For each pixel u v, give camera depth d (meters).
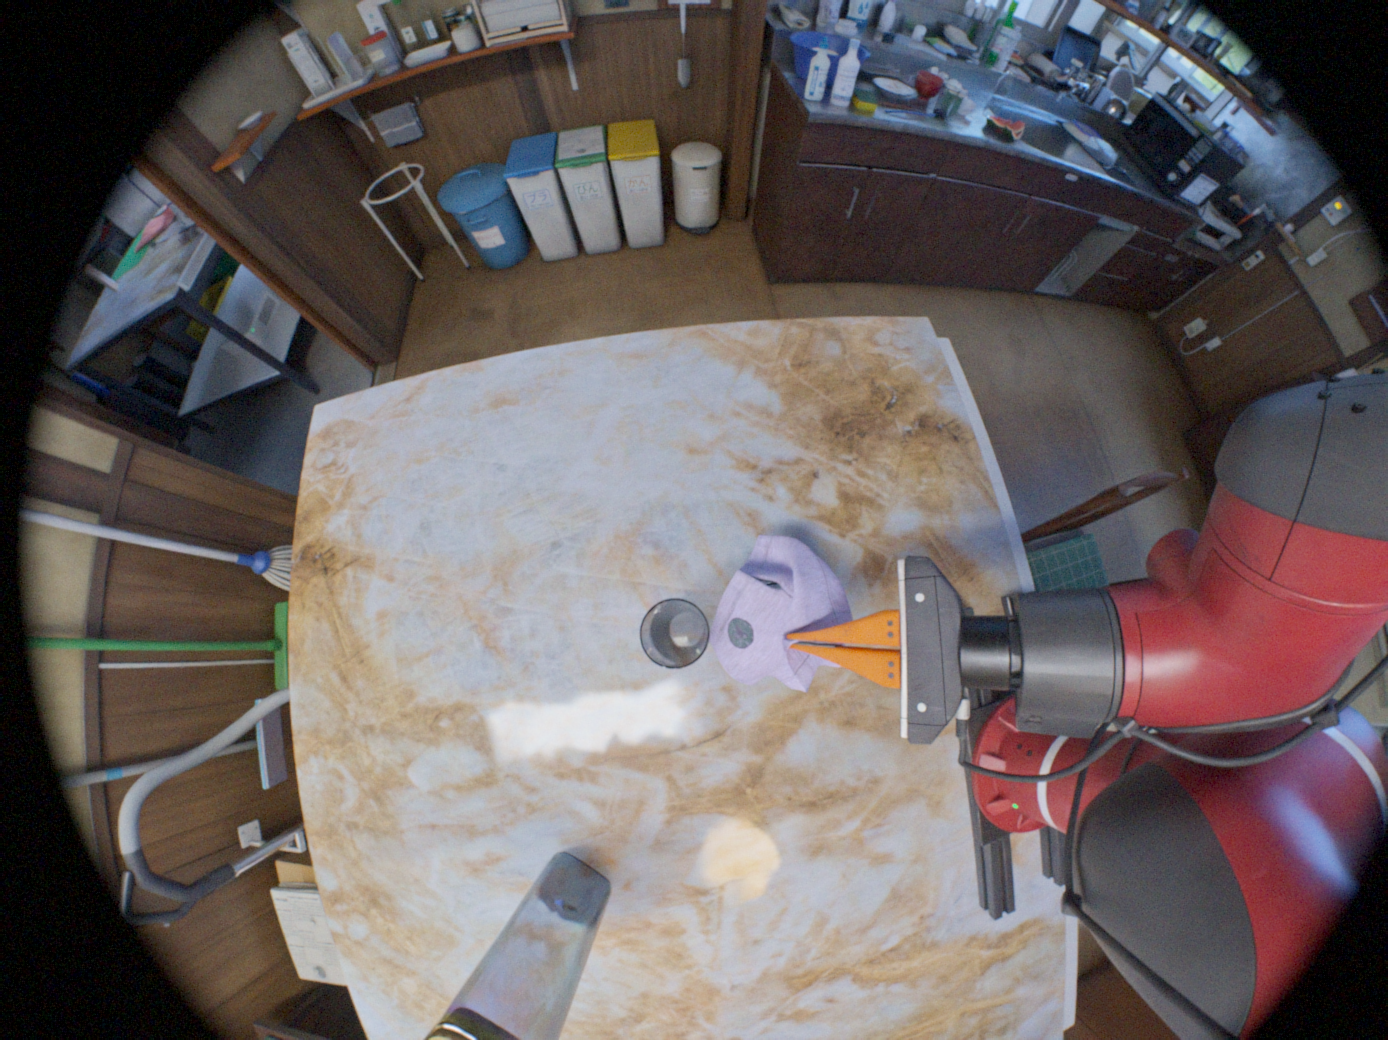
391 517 0.492
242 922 0.476
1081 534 1.076
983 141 0.993
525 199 1.366
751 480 0.539
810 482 0.545
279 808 0.712
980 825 0.408
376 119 0.982
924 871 0.432
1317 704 0.086
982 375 1.736
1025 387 1.747
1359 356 0.857
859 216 1.359
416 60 0.765
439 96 1.036
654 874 0.416
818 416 0.570
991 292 1.897
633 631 0.483
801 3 0.948
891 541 0.533
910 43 1.002
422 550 0.486
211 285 1.517
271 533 0.879
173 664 0.529
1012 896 0.391
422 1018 0.325
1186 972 0.075
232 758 0.625
